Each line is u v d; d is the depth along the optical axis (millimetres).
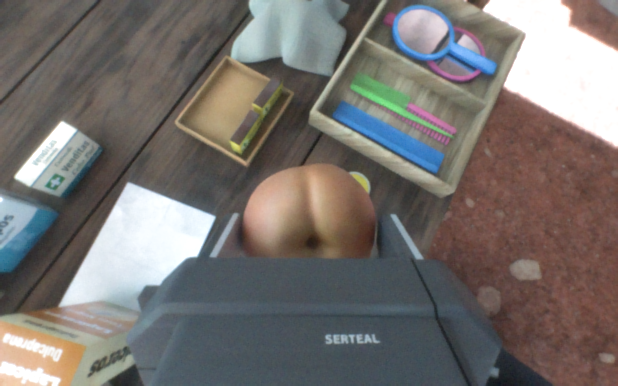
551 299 1136
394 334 86
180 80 458
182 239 404
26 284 378
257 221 159
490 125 1286
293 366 78
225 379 75
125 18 476
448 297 95
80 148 385
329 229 154
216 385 73
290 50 455
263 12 448
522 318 1110
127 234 400
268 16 449
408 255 132
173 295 96
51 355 231
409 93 476
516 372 902
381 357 80
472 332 94
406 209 438
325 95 432
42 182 359
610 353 1100
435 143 459
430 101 476
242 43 471
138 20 477
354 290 97
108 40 465
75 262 388
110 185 414
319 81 476
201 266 108
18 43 452
